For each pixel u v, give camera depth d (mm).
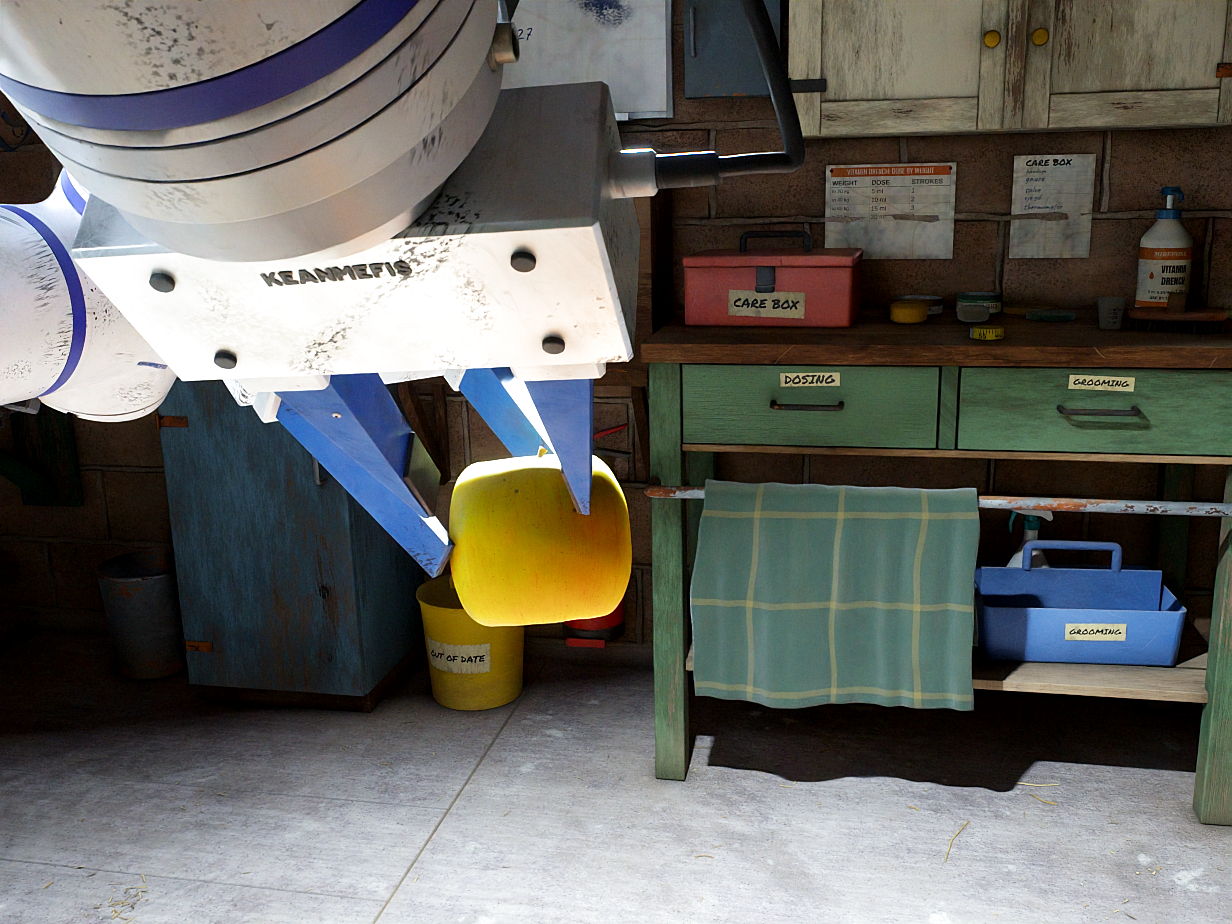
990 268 2523
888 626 2109
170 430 2565
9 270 559
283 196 223
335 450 487
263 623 2633
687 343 2126
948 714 2616
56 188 625
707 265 2320
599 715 2651
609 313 295
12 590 3245
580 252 274
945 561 2055
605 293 288
